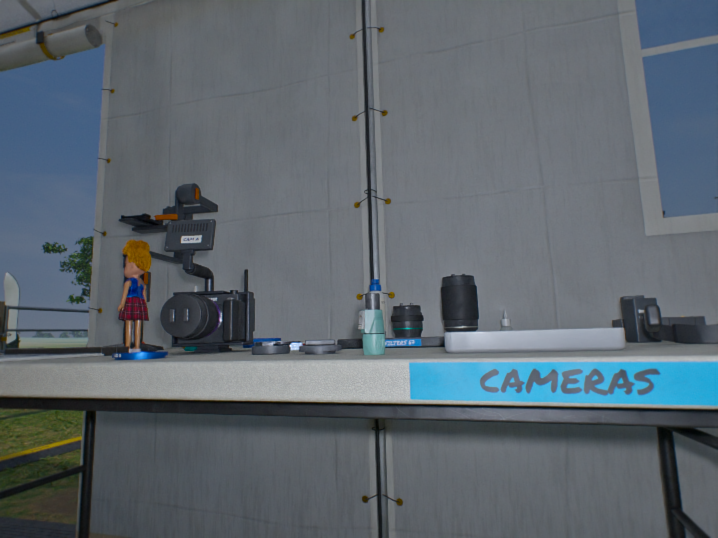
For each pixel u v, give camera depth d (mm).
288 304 1432
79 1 1918
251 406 559
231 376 507
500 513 1173
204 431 1460
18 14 1992
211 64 1652
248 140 1558
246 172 1542
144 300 1018
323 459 1331
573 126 1249
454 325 992
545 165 1253
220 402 572
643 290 1143
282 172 1501
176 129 1658
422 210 1341
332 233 1420
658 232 1150
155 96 1703
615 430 1121
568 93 1266
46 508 2100
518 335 521
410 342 802
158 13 1761
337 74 1489
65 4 1934
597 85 1245
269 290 1457
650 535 1072
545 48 1299
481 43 1356
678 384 381
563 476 1141
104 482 1545
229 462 1420
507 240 1258
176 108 1669
